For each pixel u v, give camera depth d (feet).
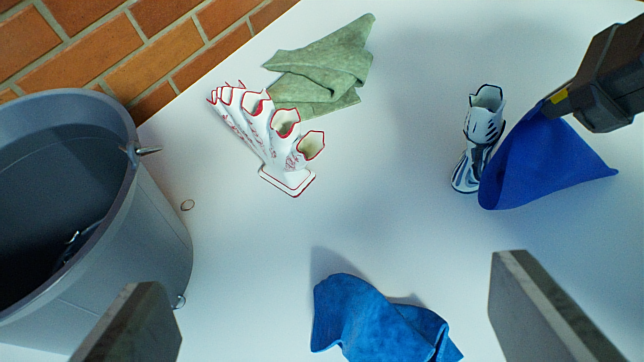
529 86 2.278
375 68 2.580
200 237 2.119
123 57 2.705
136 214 1.535
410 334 1.576
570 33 2.444
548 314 0.248
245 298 1.891
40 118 1.812
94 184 2.118
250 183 2.255
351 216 2.027
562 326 0.237
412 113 2.322
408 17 2.799
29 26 2.258
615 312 1.586
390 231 1.945
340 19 2.924
